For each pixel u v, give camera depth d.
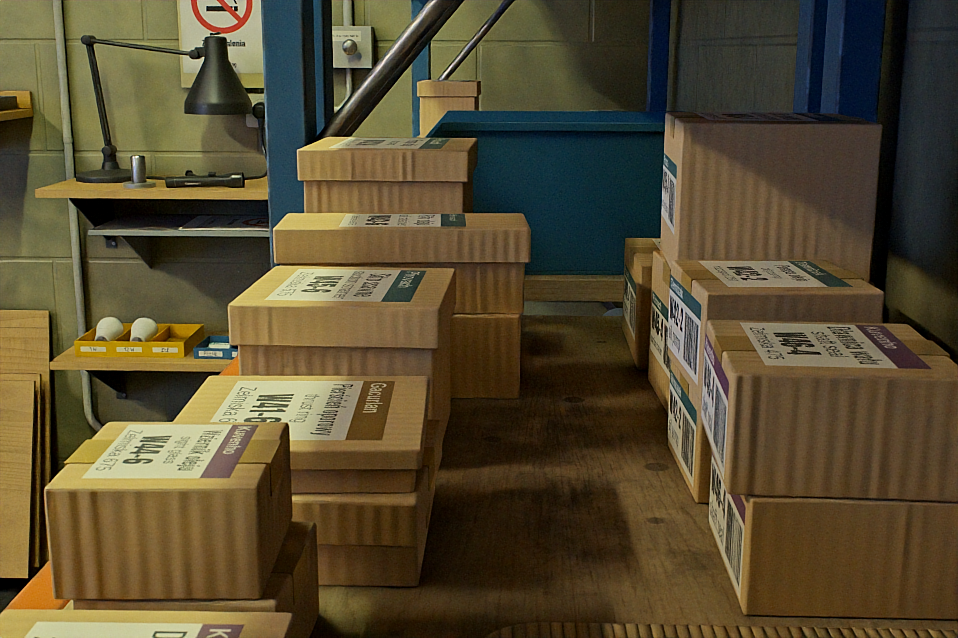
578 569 0.502
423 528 0.510
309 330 0.600
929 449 0.442
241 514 0.380
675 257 0.667
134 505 0.378
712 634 0.441
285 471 0.435
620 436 0.675
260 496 0.383
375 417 0.513
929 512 0.448
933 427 0.440
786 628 0.446
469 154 0.816
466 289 0.734
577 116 1.322
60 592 0.385
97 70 2.538
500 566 0.505
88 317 2.761
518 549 0.522
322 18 1.031
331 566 0.483
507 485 0.598
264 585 0.391
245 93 2.525
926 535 0.450
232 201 2.687
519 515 0.560
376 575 0.483
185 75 2.609
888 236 0.970
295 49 0.939
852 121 0.662
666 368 0.713
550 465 0.627
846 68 0.929
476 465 0.627
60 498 0.378
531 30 2.579
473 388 0.743
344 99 2.626
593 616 0.461
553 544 0.527
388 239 0.722
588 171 1.130
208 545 0.382
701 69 1.966
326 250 0.722
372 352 0.604
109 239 2.698
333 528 0.475
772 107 1.416
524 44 2.586
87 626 0.348
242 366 0.610
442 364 0.652
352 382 0.566
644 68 2.590
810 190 0.649
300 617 0.423
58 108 2.650
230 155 2.663
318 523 0.475
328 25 1.056
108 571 0.384
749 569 0.456
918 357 0.461
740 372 0.442
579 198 1.136
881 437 0.443
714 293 0.548
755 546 0.454
